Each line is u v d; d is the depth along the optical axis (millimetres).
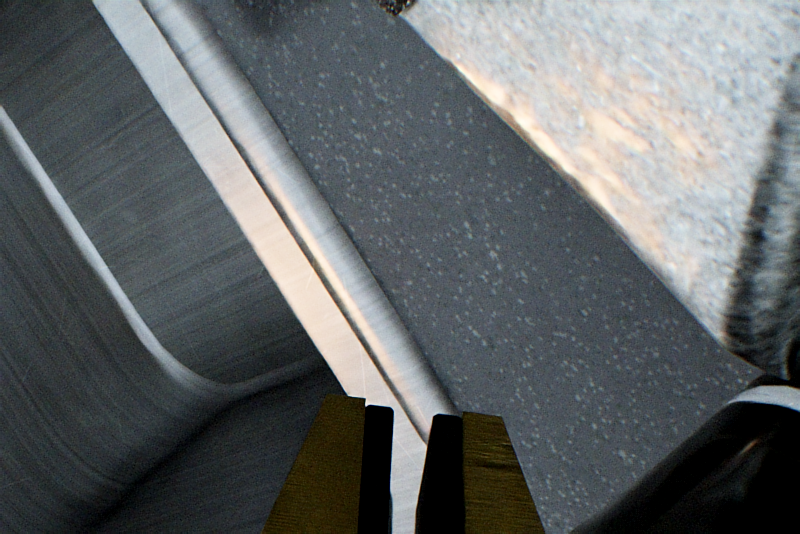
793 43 350
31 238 982
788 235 385
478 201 480
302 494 126
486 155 469
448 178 483
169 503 867
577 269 470
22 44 929
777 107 361
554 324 487
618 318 469
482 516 126
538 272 480
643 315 463
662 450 486
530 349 499
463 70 427
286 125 515
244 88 515
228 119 523
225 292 933
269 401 919
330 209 522
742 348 411
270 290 906
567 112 408
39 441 973
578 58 396
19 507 959
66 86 925
